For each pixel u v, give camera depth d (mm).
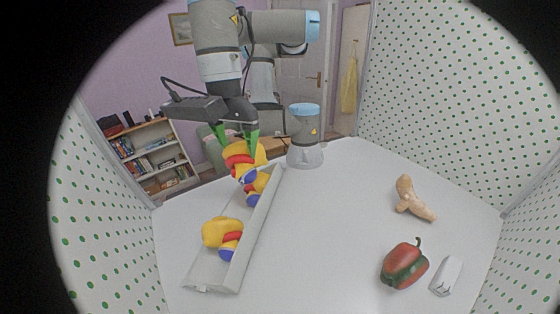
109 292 137
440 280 262
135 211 314
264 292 279
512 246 275
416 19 338
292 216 413
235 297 267
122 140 1059
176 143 1508
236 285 232
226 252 284
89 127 207
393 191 494
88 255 133
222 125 295
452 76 376
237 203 415
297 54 373
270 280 296
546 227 198
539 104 244
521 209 339
